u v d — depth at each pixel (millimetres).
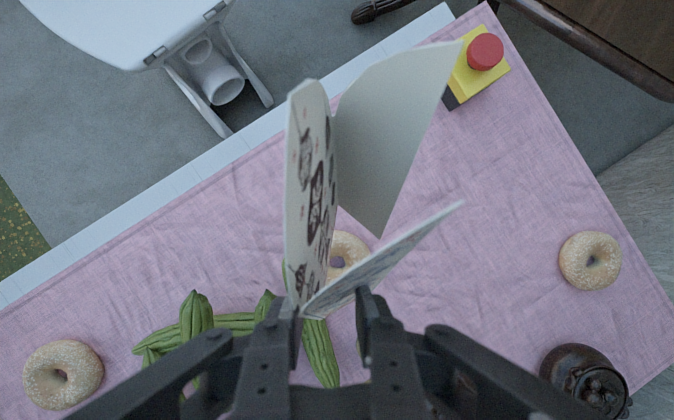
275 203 404
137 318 391
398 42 419
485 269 427
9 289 382
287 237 94
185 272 395
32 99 1184
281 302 140
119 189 1209
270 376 75
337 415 71
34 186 1185
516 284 430
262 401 67
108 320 388
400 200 417
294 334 118
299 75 1263
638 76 596
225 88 1055
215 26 845
